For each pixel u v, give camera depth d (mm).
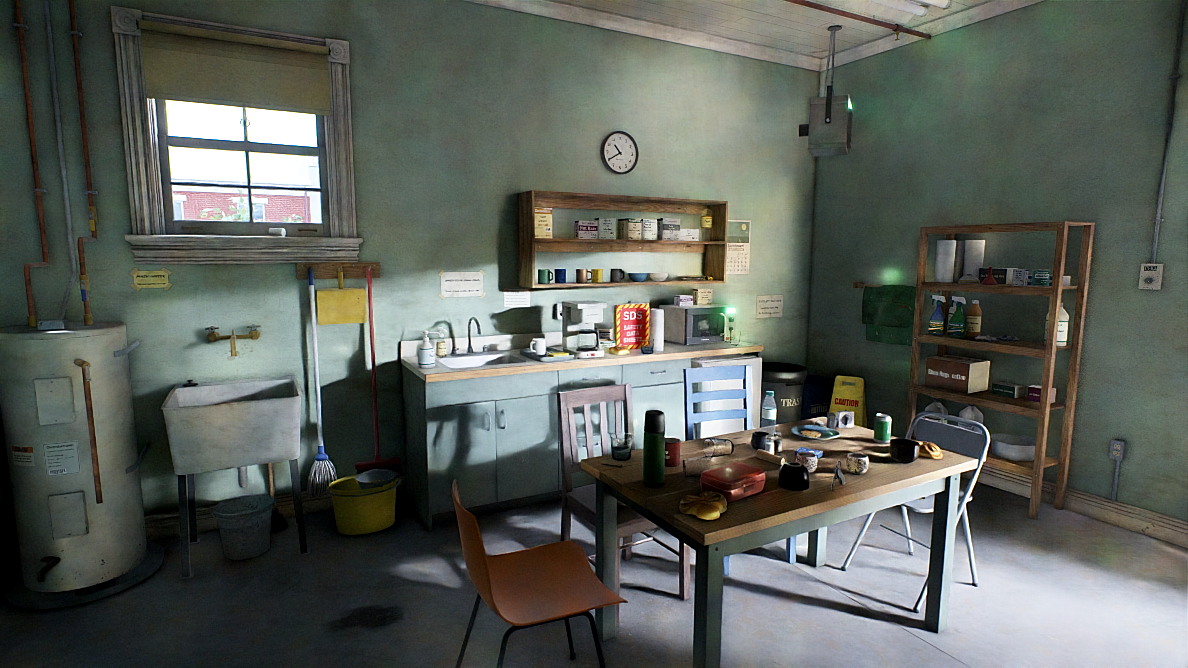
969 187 4309
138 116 3172
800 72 5256
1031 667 2388
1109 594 2905
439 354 3900
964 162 4328
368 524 3507
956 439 3022
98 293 3195
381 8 3667
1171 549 3353
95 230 3129
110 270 3208
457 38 3893
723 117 4933
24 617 2686
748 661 2422
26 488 2734
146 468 3384
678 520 1947
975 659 2436
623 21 4374
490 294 4194
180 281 3357
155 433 3385
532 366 3678
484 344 4194
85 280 2883
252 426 3051
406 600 2840
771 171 5233
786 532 2098
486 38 3979
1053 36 3803
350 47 3614
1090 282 3714
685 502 1991
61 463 2744
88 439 2798
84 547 2824
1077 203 3748
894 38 4687
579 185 4410
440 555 3266
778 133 5221
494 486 3687
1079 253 3755
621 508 2747
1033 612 2758
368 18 3640
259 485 3661
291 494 3741
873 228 4998
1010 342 3933
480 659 2428
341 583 2983
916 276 4697
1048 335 3606
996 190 4153
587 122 4382
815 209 5501
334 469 3770
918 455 2456
